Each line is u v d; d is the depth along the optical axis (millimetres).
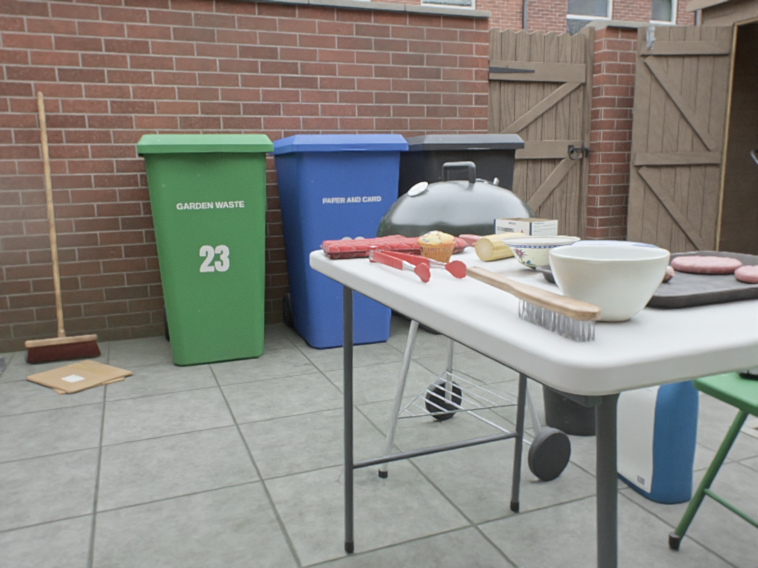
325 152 2973
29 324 3291
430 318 820
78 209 3286
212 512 1692
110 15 3196
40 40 3106
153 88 3321
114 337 3451
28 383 2780
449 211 1663
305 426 2244
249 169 2853
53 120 3180
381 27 3707
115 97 3263
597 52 4350
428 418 2292
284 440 2132
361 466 1454
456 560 1463
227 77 3444
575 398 614
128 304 3449
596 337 639
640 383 580
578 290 686
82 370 2892
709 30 4191
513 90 4227
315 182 2989
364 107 3748
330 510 1688
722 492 1742
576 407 2089
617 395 657
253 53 3472
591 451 2003
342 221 3075
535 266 1042
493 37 4112
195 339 2941
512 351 646
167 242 2807
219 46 3404
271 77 3527
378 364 2938
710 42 4186
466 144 3200
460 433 2158
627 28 4325
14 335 3274
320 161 2975
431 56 3848
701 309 752
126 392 2636
